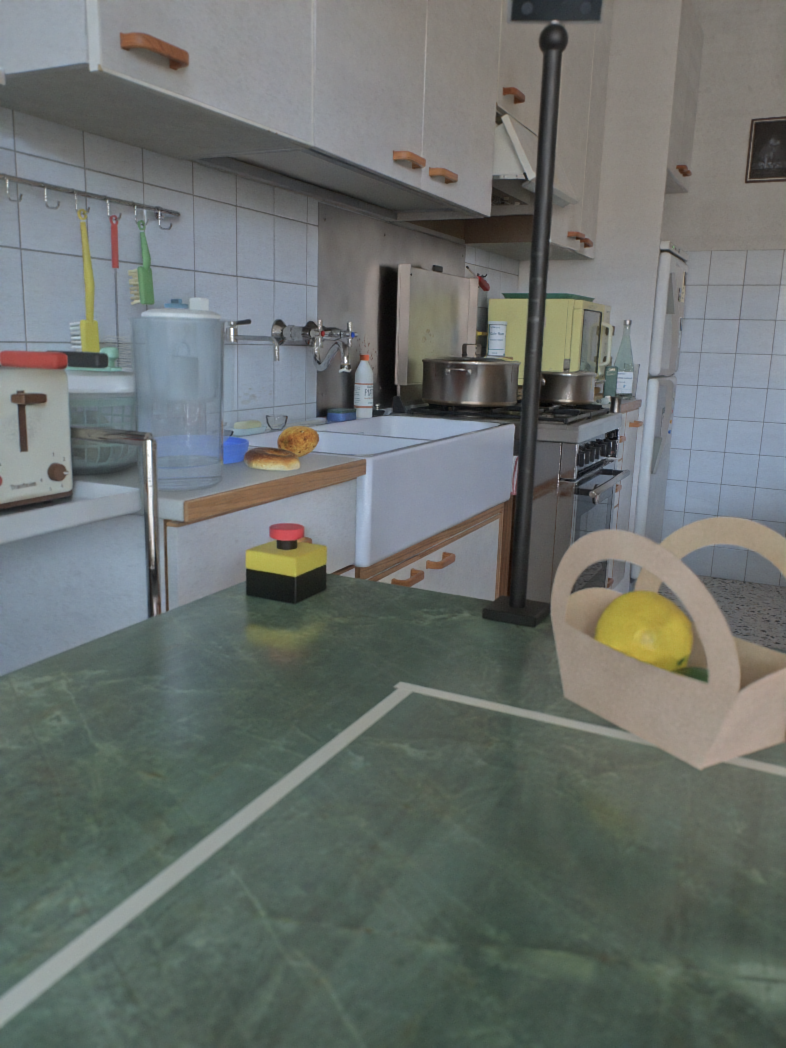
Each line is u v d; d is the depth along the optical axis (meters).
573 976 0.410
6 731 0.642
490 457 2.275
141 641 0.837
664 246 3.437
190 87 1.275
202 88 1.298
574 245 3.181
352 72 1.676
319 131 1.597
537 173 0.846
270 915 0.447
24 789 0.562
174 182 1.735
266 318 2.075
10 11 1.162
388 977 0.406
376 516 1.708
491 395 2.582
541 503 2.516
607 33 3.295
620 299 3.518
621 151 3.417
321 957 0.418
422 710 0.699
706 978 0.411
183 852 0.499
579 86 3.011
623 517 3.529
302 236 2.172
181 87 1.258
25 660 1.380
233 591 1.008
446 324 2.946
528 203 2.906
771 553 0.674
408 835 0.522
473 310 3.103
